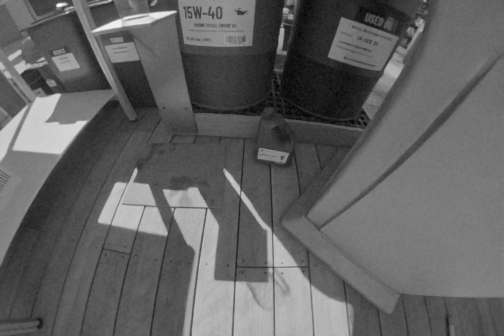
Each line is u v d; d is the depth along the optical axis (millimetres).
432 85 151
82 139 854
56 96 754
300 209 667
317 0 509
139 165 781
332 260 572
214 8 467
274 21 591
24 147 506
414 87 169
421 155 202
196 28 528
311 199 688
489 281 175
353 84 694
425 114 176
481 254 178
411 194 247
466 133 140
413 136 205
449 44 111
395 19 441
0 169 329
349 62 613
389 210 304
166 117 806
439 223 227
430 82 151
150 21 327
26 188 403
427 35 124
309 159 904
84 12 427
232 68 671
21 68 1787
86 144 834
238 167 832
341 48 582
